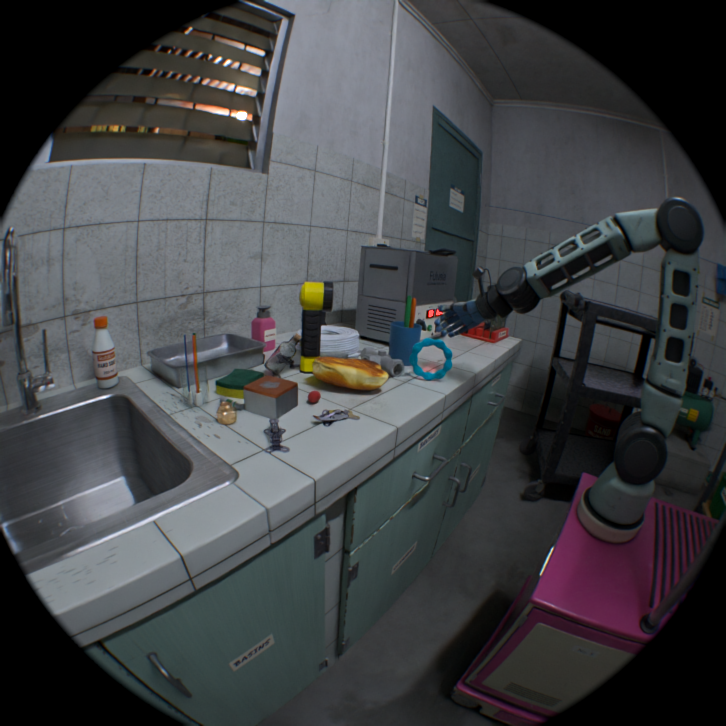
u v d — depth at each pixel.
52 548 0.218
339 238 1.245
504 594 1.080
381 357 0.849
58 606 0.161
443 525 1.143
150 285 0.732
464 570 1.222
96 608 0.193
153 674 0.254
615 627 0.347
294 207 1.033
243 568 0.369
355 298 1.420
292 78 0.819
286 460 0.469
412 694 0.696
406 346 0.890
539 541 1.352
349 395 0.703
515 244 2.483
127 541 0.274
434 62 1.386
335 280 1.293
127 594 0.225
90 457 0.555
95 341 0.574
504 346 1.235
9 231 0.266
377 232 1.408
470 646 0.866
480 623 0.959
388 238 1.495
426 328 1.062
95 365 0.585
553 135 1.990
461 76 1.666
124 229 0.626
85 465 0.544
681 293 0.434
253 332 0.930
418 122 1.436
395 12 0.982
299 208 1.050
